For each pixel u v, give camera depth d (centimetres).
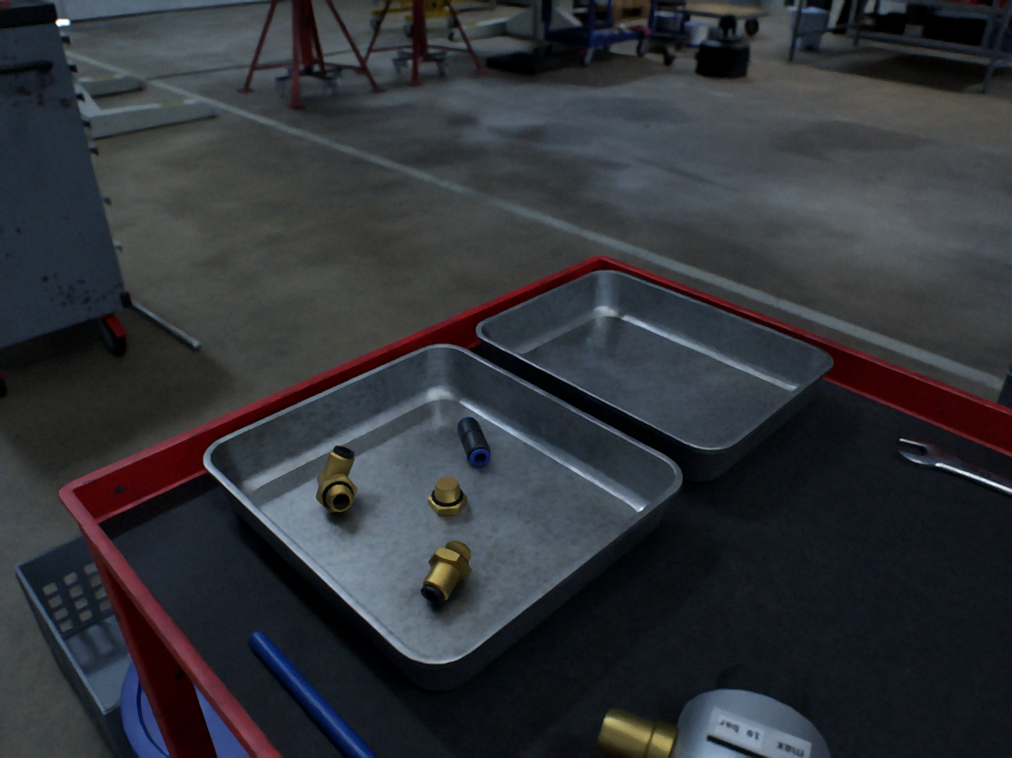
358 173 388.5
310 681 38.0
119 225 327.4
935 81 610.0
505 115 490.7
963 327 257.8
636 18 873.9
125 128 447.8
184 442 49.9
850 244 317.7
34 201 200.3
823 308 268.2
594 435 50.5
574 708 36.9
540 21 735.0
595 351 65.0
